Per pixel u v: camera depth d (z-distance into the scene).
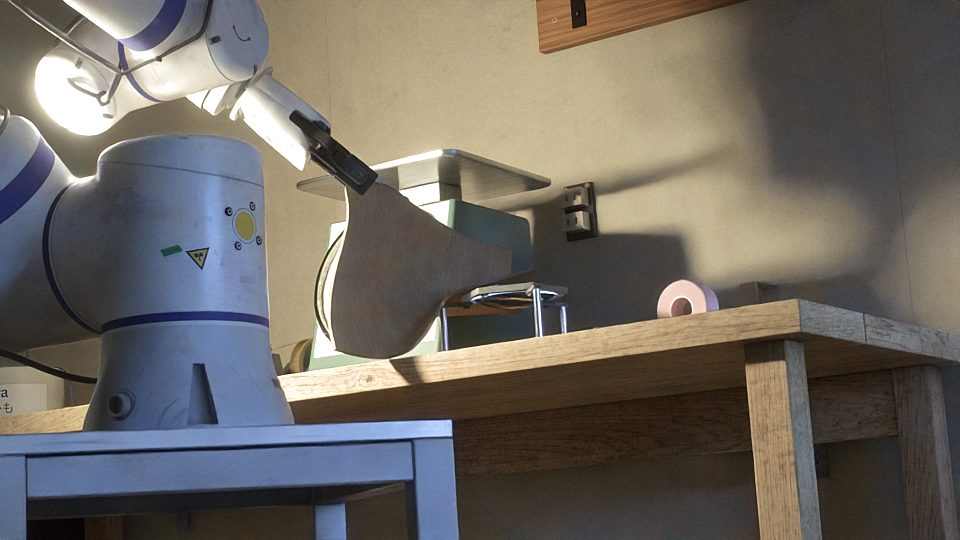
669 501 2.169
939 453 1.898
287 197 2.626
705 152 2.192
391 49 2.531
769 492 1.570
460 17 2.459
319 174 2.591
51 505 1.659
